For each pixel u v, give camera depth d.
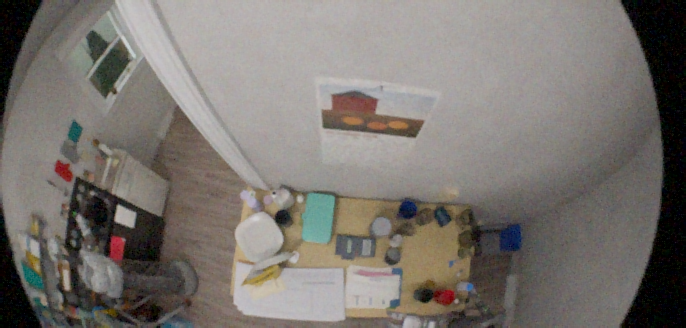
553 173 0.657
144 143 2.132
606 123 0.251
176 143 2.429
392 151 0.696
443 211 1.064
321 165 0.863
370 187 1.027
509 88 0.362
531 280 1.271
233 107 0.572
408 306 0.927
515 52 0.275
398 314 0.718
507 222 1.646
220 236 1.961
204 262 1.837
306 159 0.829
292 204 1.148
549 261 1.104
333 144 0.700
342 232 1.109
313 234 1.016
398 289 0.971
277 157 0.841
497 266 1.733
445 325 0.649
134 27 0.258
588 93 0.233
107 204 1.134
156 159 2.338
